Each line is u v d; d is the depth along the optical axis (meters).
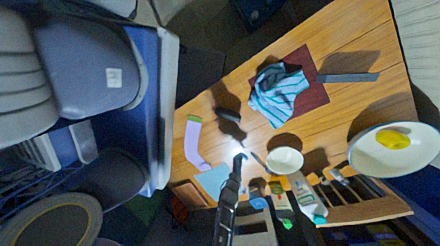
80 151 0.416
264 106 0.563
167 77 0.255
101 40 0.163
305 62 0.502
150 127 0.275
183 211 2.062
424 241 0.907
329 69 0.496
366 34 0.437
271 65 0.517
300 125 0.601
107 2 1.011
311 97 0.544
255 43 1.131
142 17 1.249
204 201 0.924
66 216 0.196
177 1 1.136
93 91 0.172
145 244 1.888
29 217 0.174
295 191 0.611
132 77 0.204
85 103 0.171
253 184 0.791
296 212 1.768
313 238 1.473
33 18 0.128
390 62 0.451
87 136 0.379
